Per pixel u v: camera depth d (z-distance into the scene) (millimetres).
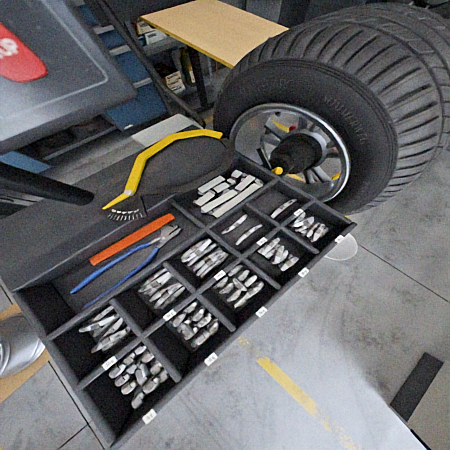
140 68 1017
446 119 186
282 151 440
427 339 881
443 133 205
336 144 266
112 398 191
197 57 1143
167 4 362
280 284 232
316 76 193
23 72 92
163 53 1429
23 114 105
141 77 1060
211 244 286
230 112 358
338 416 764
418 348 865
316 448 725
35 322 205
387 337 884
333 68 179
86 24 96
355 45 161
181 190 273
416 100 166
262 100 289
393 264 1034
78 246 242
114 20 324
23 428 749
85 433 743
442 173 1310
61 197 228
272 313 928
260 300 229
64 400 786
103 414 175
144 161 292
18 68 90
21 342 797
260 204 317
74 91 111
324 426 751
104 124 1302
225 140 317
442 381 736
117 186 283
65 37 94
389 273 1013
